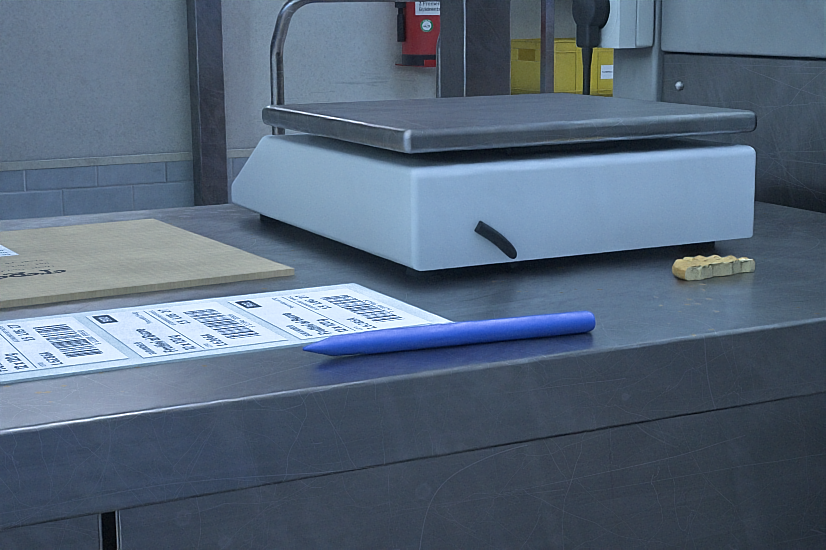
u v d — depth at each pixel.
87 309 0.754
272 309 0.742
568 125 0.843
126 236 0.964
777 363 0.709
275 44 2.801
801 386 0.719
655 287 0.798
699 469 0.776
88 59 3.985
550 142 0.840
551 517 0.737
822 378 0.724
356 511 0.685
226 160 4.124
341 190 0.889
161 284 0.802
